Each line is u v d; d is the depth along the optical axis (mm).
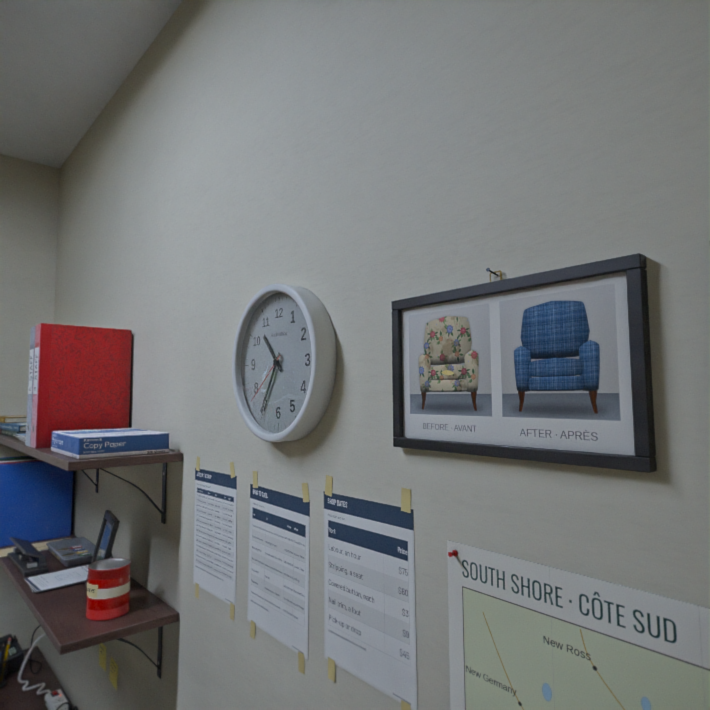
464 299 723
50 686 2145
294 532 1010
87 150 2302
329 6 1007
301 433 974
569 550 606
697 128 529
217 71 1363
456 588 719
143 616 1351
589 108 613
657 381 544
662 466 537
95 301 2104
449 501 737
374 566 842
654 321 549
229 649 1176
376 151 887
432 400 758
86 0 1561
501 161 700
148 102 1744
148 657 1426
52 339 1583
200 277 1383
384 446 839
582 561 594
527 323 650
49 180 2667
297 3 1092
